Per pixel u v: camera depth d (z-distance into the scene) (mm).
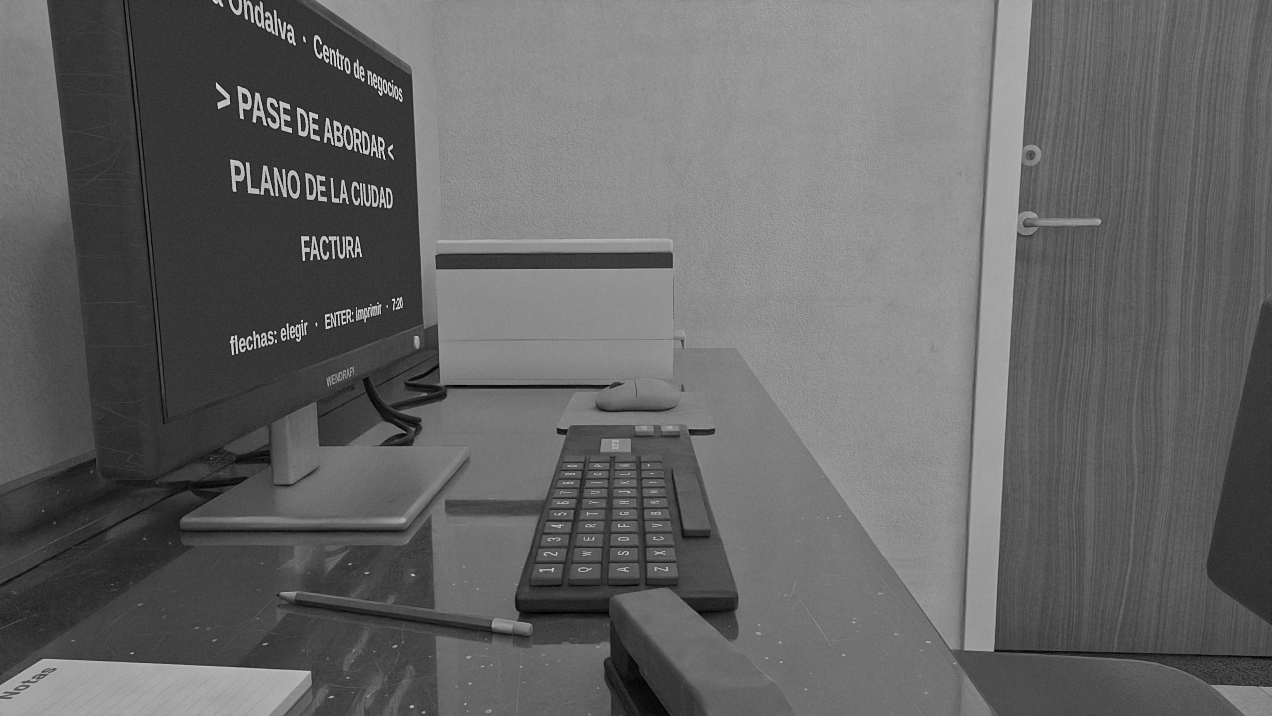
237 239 550
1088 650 1899
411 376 1340
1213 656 1899
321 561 576
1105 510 1852
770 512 669
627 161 1673
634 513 604
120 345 452
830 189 1667
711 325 1713
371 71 807
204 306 510
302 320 648
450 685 415
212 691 399
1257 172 1742
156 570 565
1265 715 1673
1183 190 1752
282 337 614
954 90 1632
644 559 534
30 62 597
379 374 1263
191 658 446
